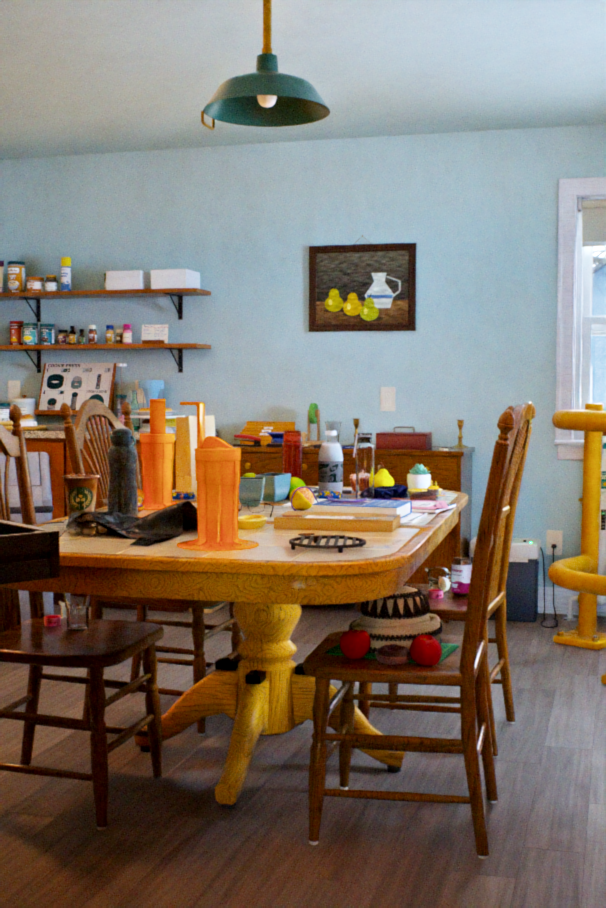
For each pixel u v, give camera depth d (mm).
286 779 3201
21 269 6162
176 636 5063
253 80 3067
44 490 4774
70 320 6256
